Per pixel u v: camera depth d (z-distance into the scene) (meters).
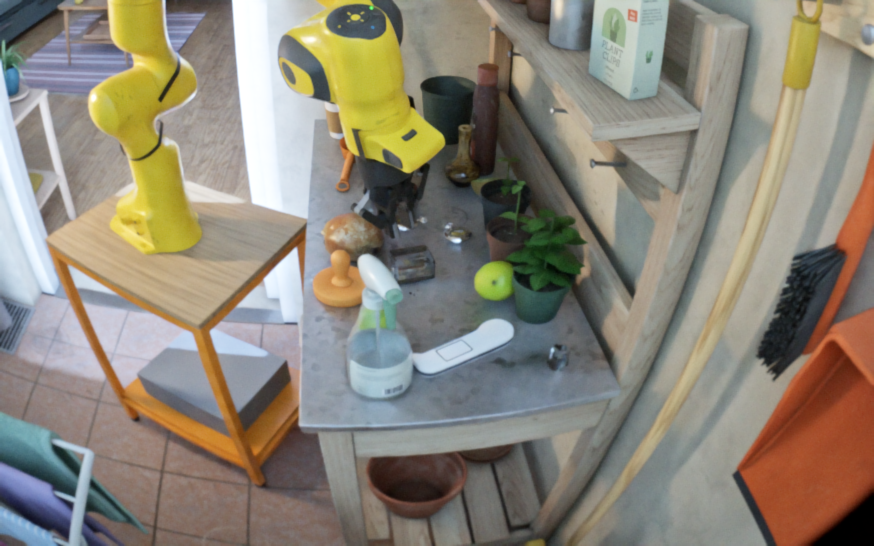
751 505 0.236
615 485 0.533
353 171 1.263
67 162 2.779
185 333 1.445
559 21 0.741
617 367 0.663
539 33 0.805
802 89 0.379
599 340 0.769
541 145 1.228
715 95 0.543
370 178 0.788
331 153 1.339
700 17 0.558
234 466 1.181
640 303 0.634
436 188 1.199
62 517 0.276
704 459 0.447
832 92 0.399
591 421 0.674
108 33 4.330
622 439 0.676
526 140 1.219
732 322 0.495
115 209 1.267
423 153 0.727
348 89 0.719
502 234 0.933
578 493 0.750
